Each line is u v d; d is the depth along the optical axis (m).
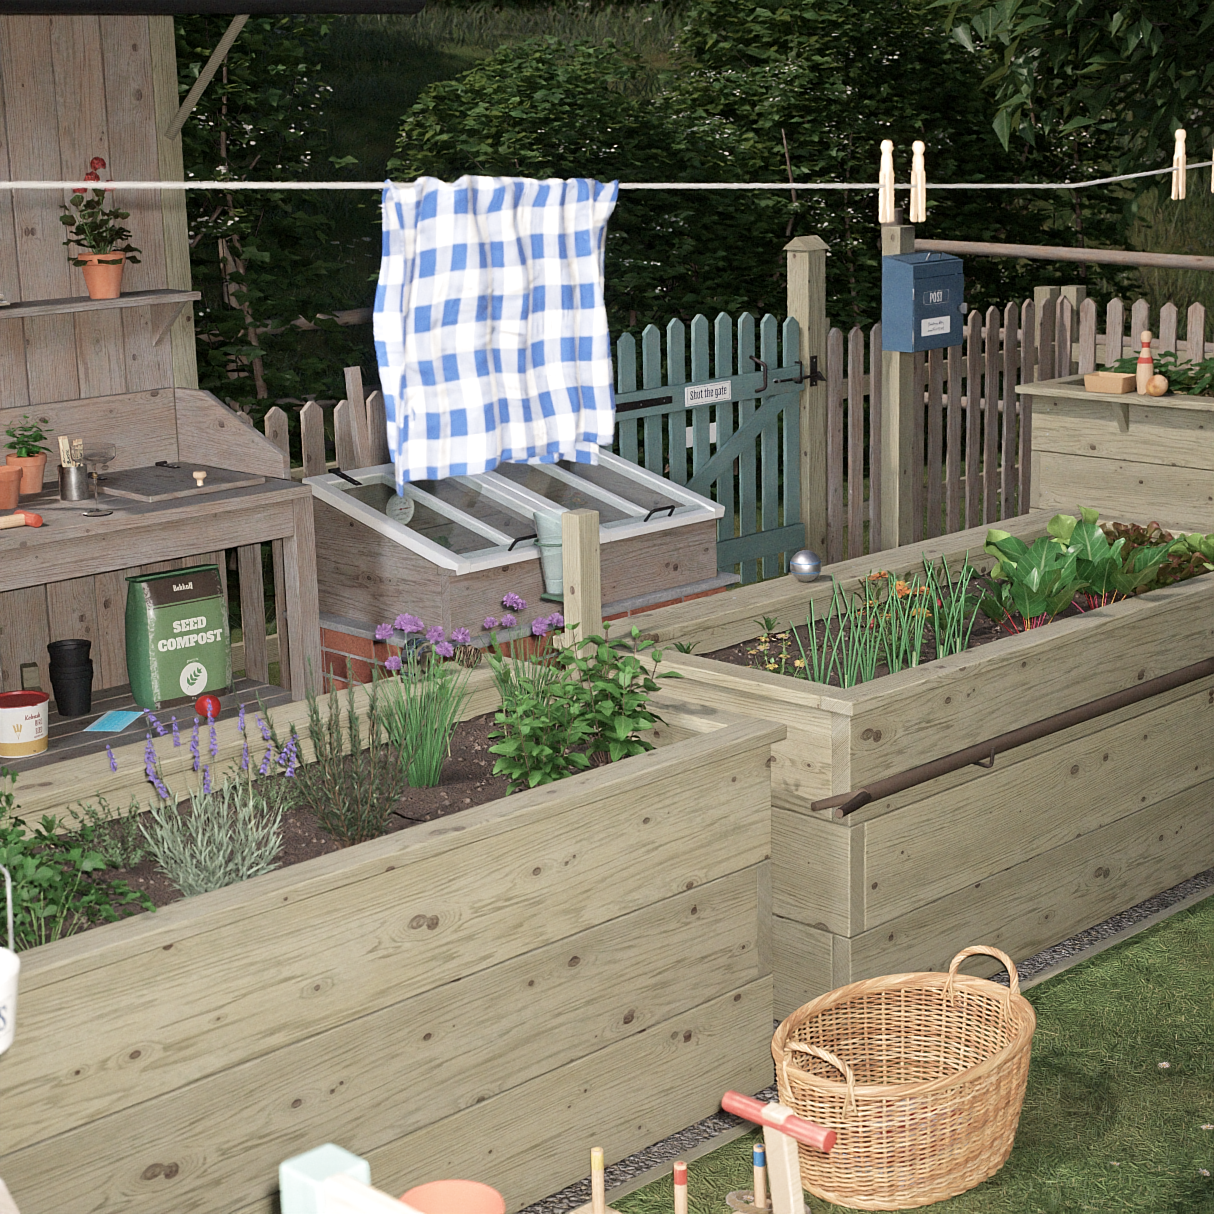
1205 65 10.163
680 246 9.554
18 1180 2.935
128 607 5.607
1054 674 4.544
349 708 4.083
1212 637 4.985
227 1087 3.163
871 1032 3.968
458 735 4.174
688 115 9.892
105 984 2.988
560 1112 3.671
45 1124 2.952
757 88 10.249
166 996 3.063
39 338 5.622
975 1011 3.952
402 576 5.891
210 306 12.625
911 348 7.957
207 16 7.828
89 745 5.330
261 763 3.945
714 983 3.908
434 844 3.353
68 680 5.549
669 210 10.014
